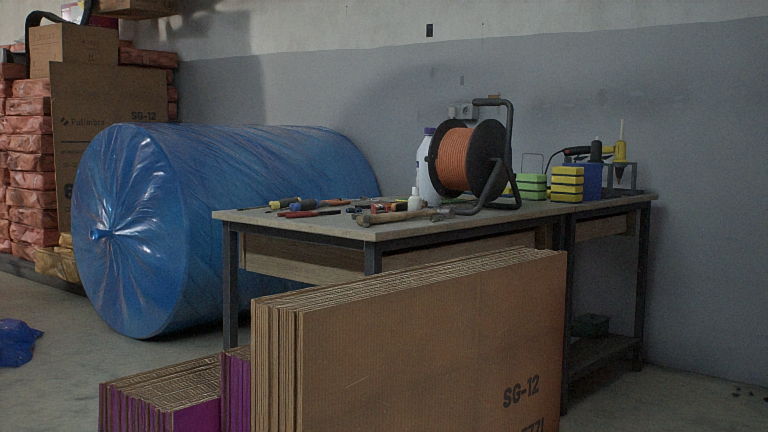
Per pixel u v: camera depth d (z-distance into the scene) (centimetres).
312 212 210.6
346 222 189.2
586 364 268.4
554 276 120.9
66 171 454.4
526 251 124.1
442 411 100.0
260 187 340.6
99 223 347.7
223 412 92.5
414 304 93.4
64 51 452.9
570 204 249.1
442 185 222.0
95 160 349.5
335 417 84.1
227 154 337.4
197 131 342.1
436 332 97.4
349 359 85.1
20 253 477.9
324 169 376.3
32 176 459.2
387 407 91.0
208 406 92.1
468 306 102.6
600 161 279.2
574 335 307.0
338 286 93.9
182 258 310.2
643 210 299.8
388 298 89.4
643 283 301.9
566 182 251.9
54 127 448.5
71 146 456.6
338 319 83.1
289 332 80.5
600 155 280.0
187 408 89.7
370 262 175.4
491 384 108.9
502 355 110.6
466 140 213.1
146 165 320.9
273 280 353.0
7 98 485.8
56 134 449.5
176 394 94.2
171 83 514.0
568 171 251.6
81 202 358.8
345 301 84.3
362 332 86.4
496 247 227.4
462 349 102.4
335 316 82.7
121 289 338.8
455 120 224.3
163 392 95.0
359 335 86.0
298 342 80.3
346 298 85.8
